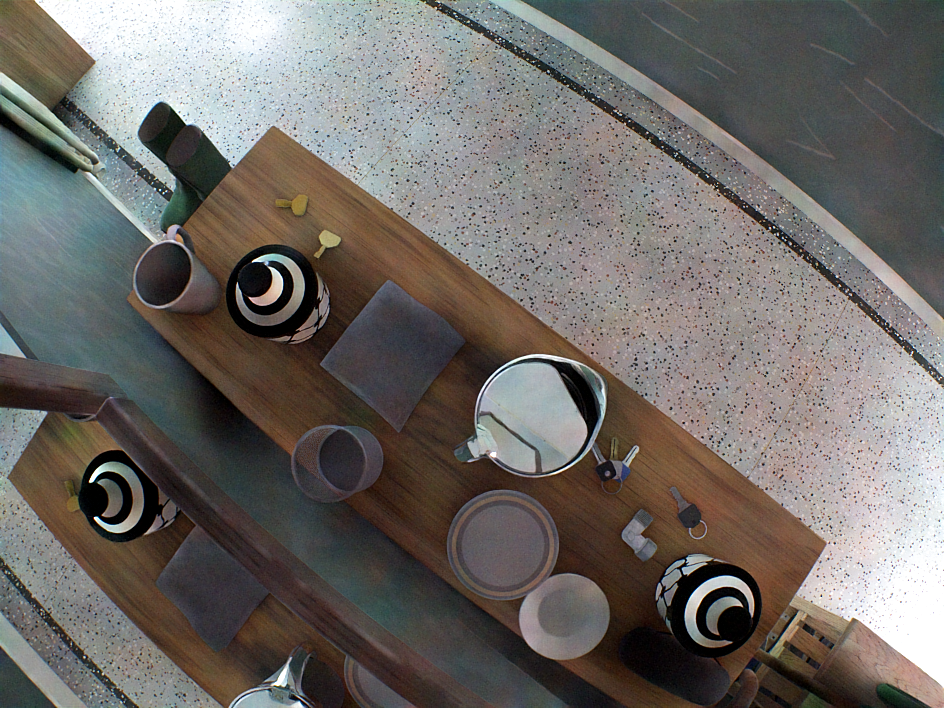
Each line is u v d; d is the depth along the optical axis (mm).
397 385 646
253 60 1683
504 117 1636
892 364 1502
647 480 632
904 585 1377
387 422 644
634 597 607
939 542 1398
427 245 683
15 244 535
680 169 1609
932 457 1448
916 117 1017
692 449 638
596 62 1668
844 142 1251
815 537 617
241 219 689
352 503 627
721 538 619
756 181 1605
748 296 1538
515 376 525
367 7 1719
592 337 1516
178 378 629
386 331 658
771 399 1485
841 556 1400
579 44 1642
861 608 1368
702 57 1366
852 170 1307
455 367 656
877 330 1522
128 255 1039
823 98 1187
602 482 627
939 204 1153
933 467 1442
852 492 1434
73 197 1080
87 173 1541
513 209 1582
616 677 589
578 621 595
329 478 629
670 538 620
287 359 657
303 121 1636
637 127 1634
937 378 1494
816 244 1570
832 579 1388
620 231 1571
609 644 597
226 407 679
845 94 1125
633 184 1598
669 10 1296
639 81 1613
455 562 545
